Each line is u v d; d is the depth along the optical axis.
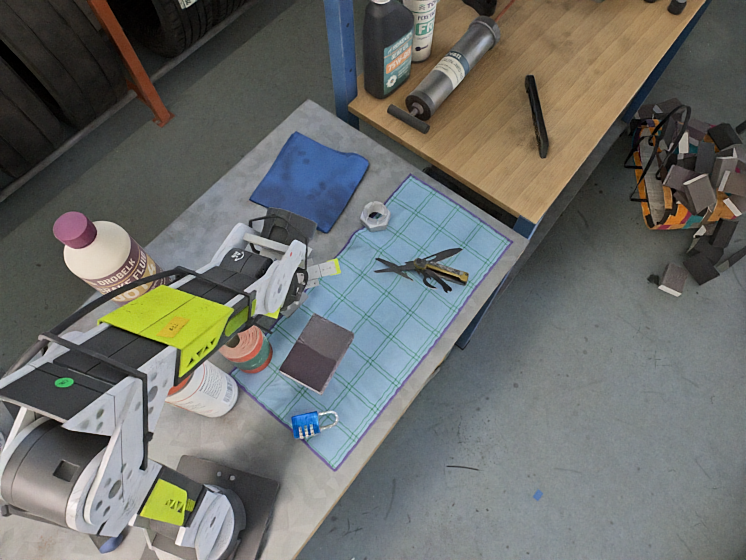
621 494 1.505
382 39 0.882
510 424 1.587
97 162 1.994
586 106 1.012
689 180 1.659
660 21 1.111
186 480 0.443
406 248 0.835
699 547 1.448
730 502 1.497
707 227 1.798
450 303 0.795
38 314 1.734
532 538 1.457
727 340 1.701
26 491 0.302
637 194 1.938
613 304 1.753
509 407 1.609
